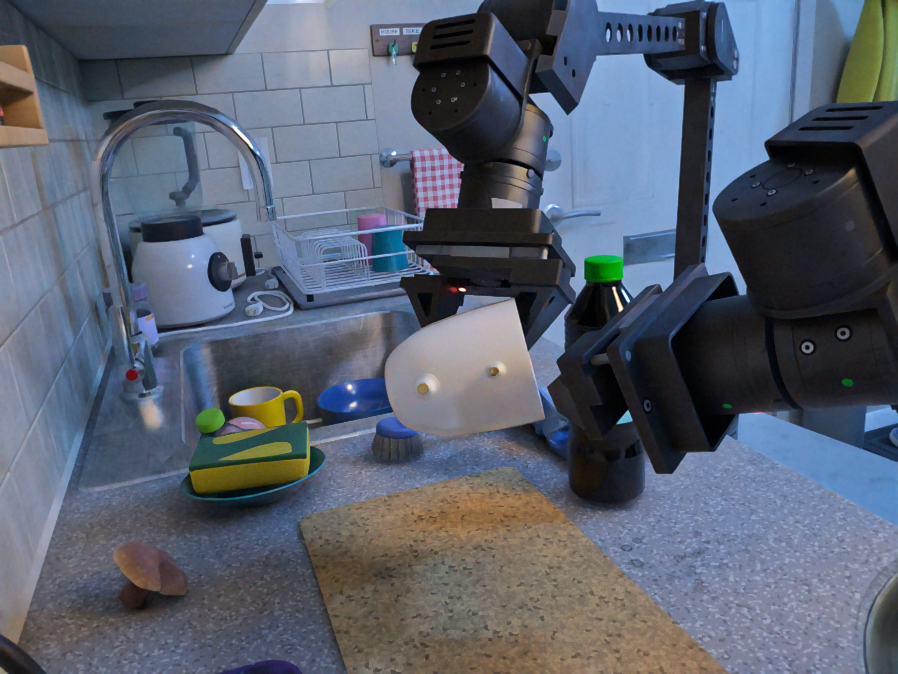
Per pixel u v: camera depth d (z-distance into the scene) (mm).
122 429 823
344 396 1221
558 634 446
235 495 648
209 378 1170
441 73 450
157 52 1473
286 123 1676
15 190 728
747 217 275
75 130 1249
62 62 1239
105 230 859
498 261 455
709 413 351
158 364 1054
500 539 551
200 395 1155
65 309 876
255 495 607
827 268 272
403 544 554
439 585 502
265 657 450
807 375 303
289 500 640
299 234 1749
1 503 515
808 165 283
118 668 451
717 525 552
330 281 1423
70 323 892
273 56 1630
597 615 460
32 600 526
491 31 429
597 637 441
